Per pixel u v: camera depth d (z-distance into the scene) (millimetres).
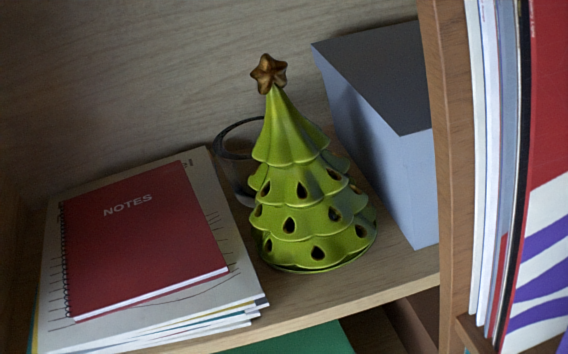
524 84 197
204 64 599
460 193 289
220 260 452
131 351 429
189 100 622
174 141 651
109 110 604
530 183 218
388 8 605
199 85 613
